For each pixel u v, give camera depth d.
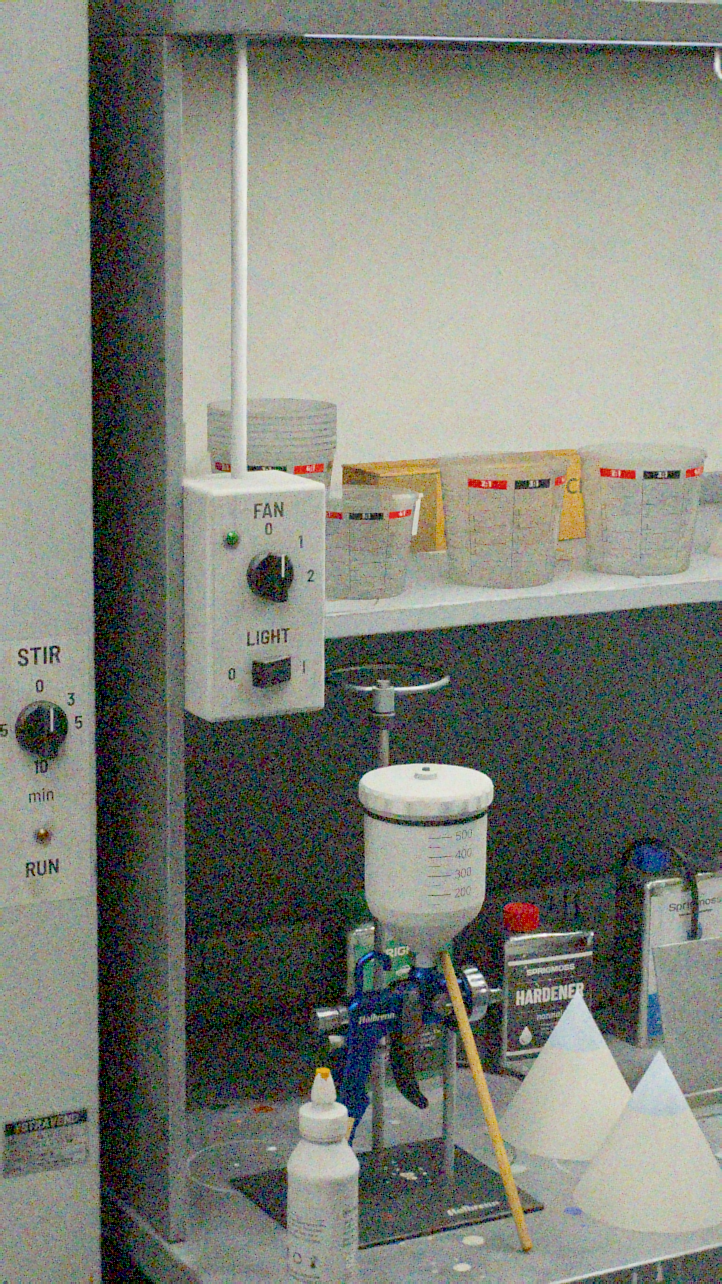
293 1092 2.334
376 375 2.493
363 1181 2.131
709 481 2.679
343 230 2.449
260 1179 2.133
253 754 2.505
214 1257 2.001
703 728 2.752
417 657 2.571
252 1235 2.040
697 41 1.931
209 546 1.886
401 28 1.815
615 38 1.898
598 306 2.597
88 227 1.894
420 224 2.486
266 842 2.529
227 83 2.368
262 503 1.898
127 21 1.895
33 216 1.872
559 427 2.601
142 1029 2.034
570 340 2.588
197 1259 1.997
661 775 2.737
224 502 1.884
